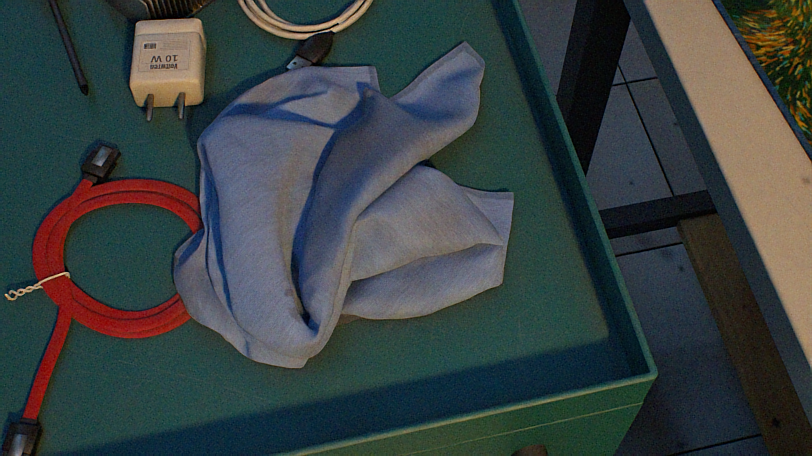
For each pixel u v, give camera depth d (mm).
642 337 514
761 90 616
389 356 541
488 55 647
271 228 528
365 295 544
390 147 559
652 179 1543
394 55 646
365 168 550
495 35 656
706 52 630
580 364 540
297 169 574
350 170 557
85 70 637
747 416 1351
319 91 606
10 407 523
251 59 643
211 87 631
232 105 604
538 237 579
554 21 1702
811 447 1140
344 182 552
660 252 1478
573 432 550
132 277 563
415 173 556
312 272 521
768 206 573
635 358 525
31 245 572
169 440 516
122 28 655
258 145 556
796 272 552
